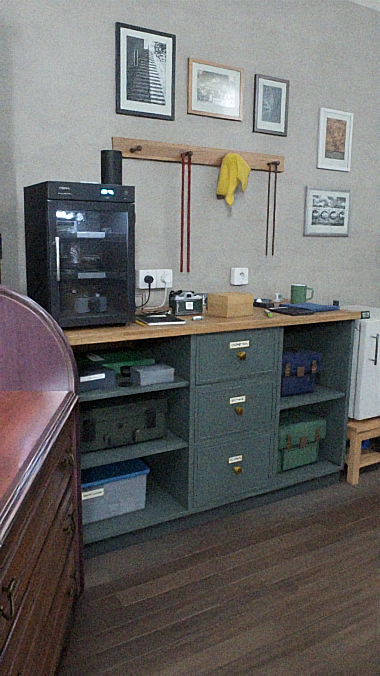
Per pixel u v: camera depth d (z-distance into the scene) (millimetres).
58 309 1796
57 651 1298
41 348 1477
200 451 2121
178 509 2147
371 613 1703
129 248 1890
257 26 2529
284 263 2858
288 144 2739
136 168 2341
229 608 1720
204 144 2492
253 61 2550
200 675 1451
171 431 2210
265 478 2328
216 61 2450
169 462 2250
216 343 2072
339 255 3055
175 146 2396
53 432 1212
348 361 2478
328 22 2739
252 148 2631
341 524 2238
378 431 2637
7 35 1987
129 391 1924
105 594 1777
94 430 1956
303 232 2886
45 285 1820
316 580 1868
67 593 1412
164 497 2243
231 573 1901
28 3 2004
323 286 3032
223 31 2442
